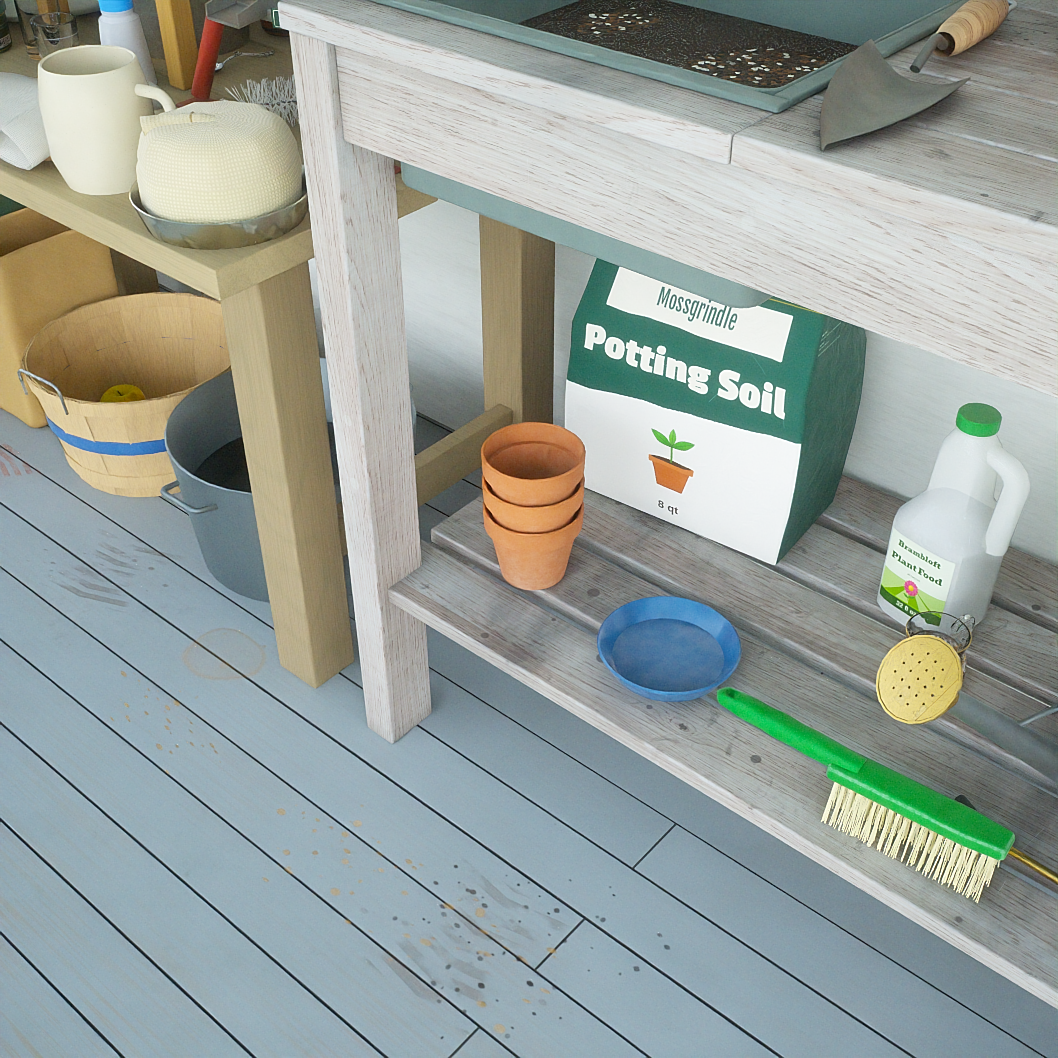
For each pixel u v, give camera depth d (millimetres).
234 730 1600
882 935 1368
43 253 1999
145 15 1643
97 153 1311
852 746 1254
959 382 1462
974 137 837
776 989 1317
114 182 1337
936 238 796
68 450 1970
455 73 975
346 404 1292
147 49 1575
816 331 1313
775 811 1192
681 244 930
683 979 1327
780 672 1334
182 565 1848
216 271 1215
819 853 1161
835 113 847
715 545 1497
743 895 1407
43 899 1406
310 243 1291
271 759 1562
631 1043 1275
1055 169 795
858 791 1145
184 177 1211
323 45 1065
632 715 1287
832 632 1381
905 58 955
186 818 1491
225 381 1875
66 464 2043
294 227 1284
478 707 1628
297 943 1361
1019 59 953
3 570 1842
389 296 1247
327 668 1651
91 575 1832
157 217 1252
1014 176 787
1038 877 1148
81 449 1924
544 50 971
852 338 1382
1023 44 979
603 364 1457
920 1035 1277
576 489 1407
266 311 1324
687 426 1429
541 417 1795
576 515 1429
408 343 2089
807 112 871
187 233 1233
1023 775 1246
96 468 1945
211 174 1207
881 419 1559
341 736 1590
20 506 1958
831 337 1336
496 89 956
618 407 1476
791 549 1491
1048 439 1420
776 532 1433
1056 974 1059
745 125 854
